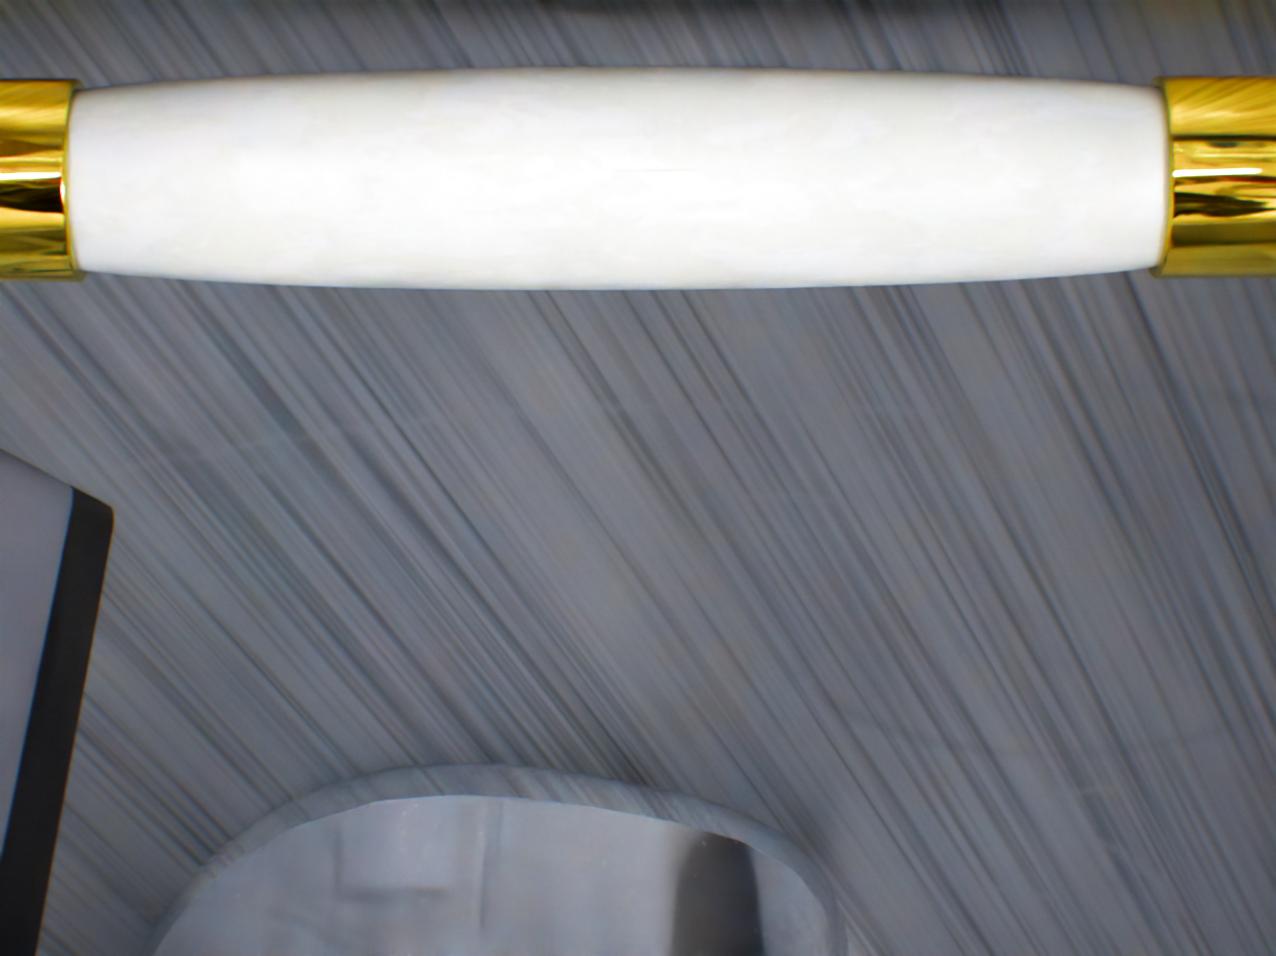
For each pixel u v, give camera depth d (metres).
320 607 0.245
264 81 0.188
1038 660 0.252
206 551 0.239
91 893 0.280
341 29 0.196
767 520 0.237
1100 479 0.233
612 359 0.222
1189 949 0.289
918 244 0.187
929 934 0.286
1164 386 0.224
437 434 0.228
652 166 0.185
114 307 0.217
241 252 0.187
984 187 0.186
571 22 0.196
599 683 0.254
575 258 0.187
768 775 0.265
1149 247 0.188
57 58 0.198
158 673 0.252
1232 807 0.269
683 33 0.197
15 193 0.185
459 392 0.225
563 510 0.236
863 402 0.226
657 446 0.230
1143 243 0.188
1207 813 0.270
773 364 0.222
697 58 0.198
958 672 0.253
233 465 0.231
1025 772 0.265
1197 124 0.186
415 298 0.216
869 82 0.188
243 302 0.217
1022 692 0.255
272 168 0.185
